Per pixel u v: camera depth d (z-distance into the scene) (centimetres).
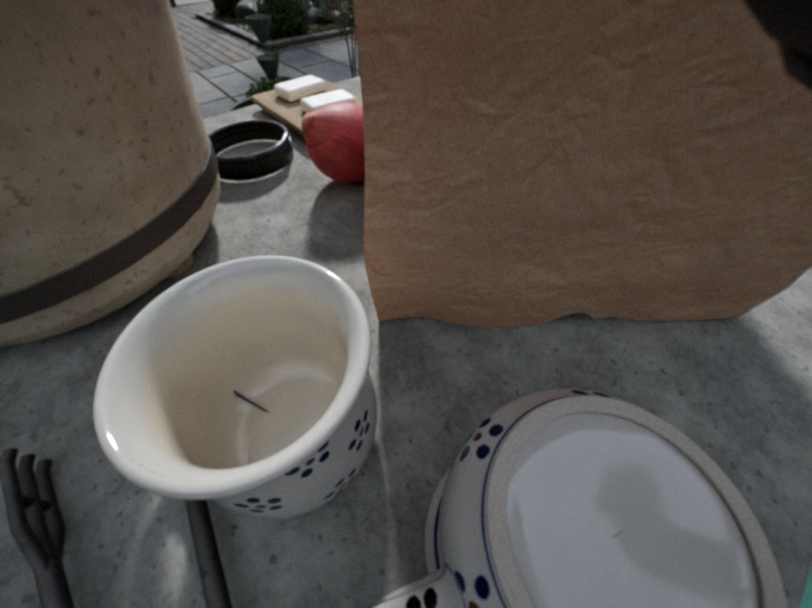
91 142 14.9
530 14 9.4
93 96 14.3
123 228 18.1
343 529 14.9
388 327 22.2
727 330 22.2
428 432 17.8
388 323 22.4
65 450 16.8
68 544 14.2
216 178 26.2
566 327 22.3
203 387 15.6
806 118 12.0
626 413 9.7
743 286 19.5
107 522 14.8
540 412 9.8
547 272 18.4
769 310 23.4
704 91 11.3
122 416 9.9
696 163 13.6
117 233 17.9
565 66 10.8
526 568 7.5
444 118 12.1
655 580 7.3
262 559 14.1
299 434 17.0
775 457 16.9
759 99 11.6
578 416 9.8
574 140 12.8
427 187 14.3
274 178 33.8
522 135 12.6
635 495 8.4
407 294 20.1
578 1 9.3
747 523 7.9
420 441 17.5
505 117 12.1
